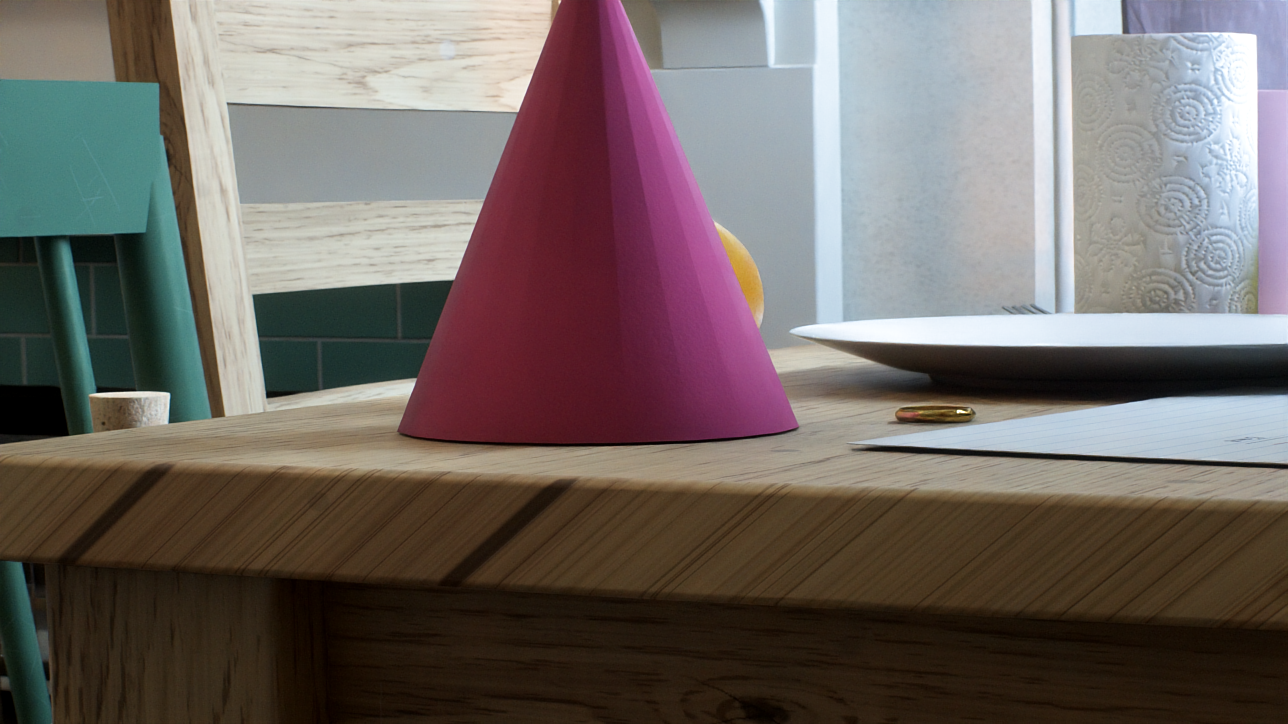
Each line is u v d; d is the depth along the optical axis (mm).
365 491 641
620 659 663
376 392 1477
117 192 1245
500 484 627
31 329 2604
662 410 698
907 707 635
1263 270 1185
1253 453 644
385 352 2451
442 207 1558
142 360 1262
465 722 682
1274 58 1817
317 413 804
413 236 1536
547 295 705
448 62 1585
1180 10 1838
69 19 2527
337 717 696
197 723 687
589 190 711
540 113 721
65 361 1224
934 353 842
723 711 654
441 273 1559
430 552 635
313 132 2431
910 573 589
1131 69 1084
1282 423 726
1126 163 1088
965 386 884
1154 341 979
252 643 678
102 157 1237
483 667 678
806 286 2251
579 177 712
